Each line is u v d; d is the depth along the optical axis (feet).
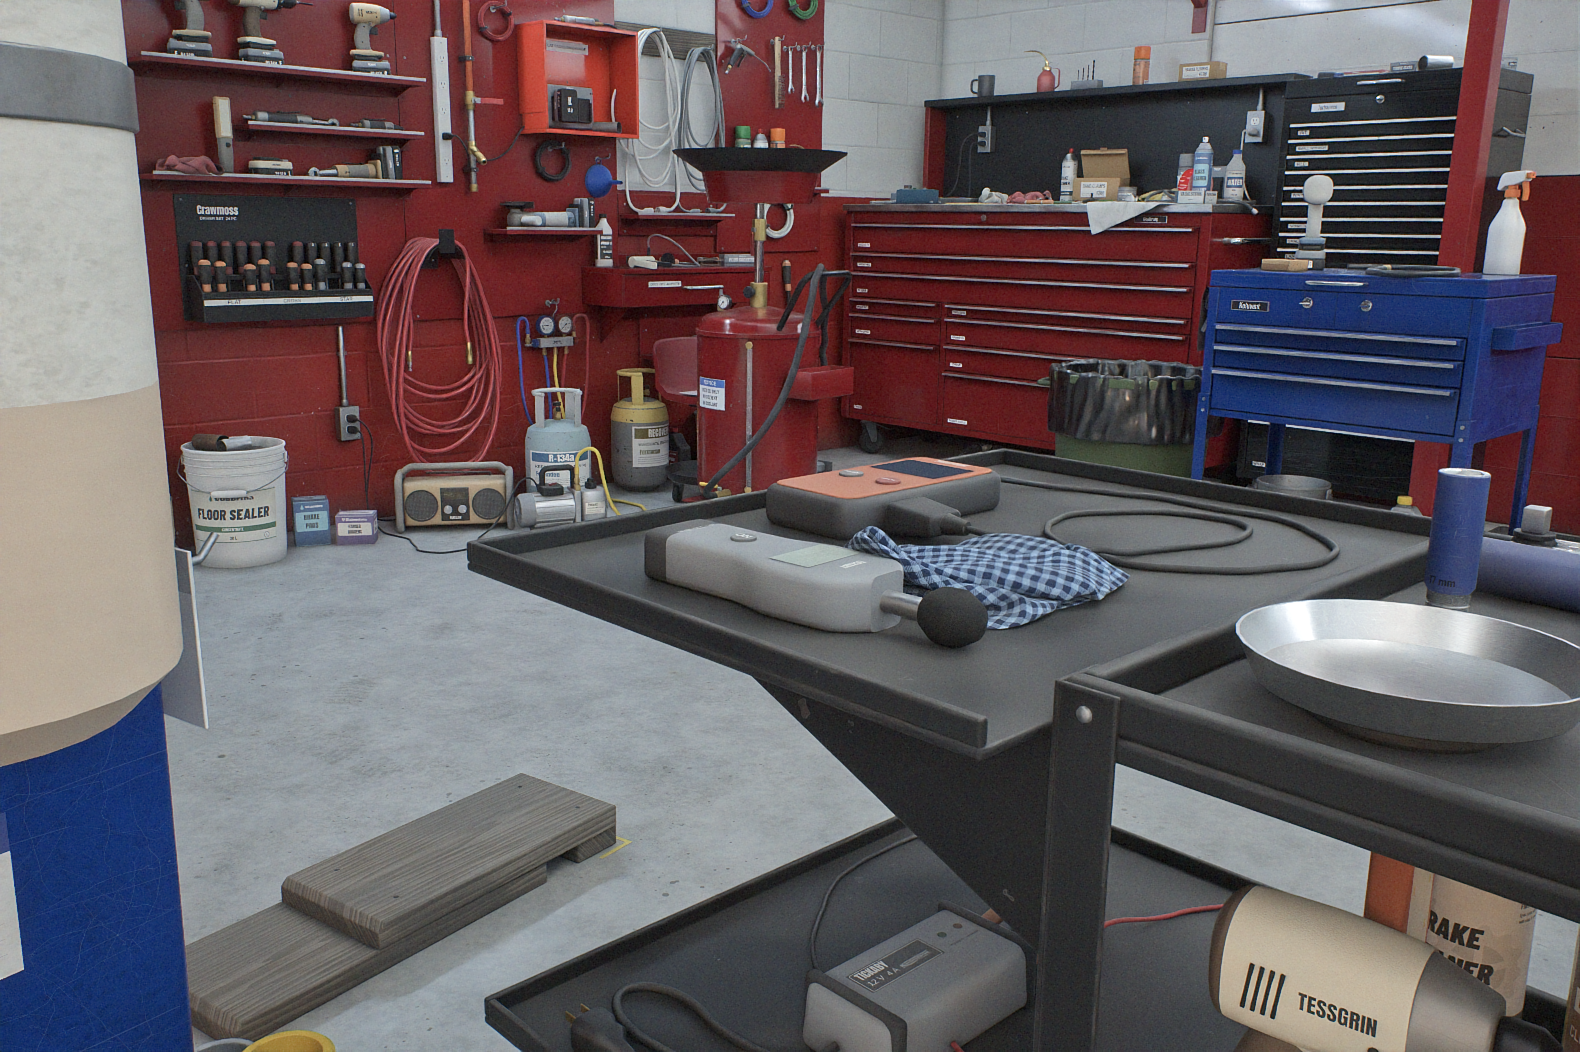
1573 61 14.941
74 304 1.621
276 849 7.515
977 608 2.257
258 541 13.447
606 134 16.225
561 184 16.561
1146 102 18.227
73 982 2.416
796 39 18.813
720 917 3.515
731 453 14.506
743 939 3.410
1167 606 2.575
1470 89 13.266
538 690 10.063
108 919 2.454
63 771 2.344
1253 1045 2.119
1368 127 15.008
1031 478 3.843
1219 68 17.176
